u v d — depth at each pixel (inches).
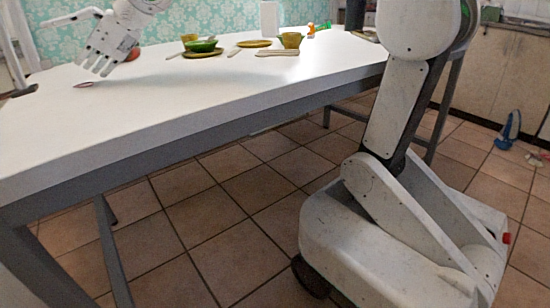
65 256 38.73
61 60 31.60
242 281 36.47
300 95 17.80
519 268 34.39
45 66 29.49
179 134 13.00
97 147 10.46
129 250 40.85
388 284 20.85
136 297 33.52
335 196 35.24
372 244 24.74
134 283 35.49
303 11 57.05
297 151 68.23
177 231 44.92
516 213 44.88
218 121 14.28
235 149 69.86
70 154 9.76
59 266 12.55
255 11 49.30
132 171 12.42
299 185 55.95
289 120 82.96
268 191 54.44
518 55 61.83
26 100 17.32
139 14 15.76
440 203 26.30
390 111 22.51
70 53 32.06
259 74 19.06
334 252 24.51
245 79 17.96
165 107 13.70
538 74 59.22
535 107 62.71
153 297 33.72
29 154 9.63
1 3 35.33
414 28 16.19
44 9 27.46
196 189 55.34
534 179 53.80
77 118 13.01
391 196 24.04
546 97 59.40
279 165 62.78
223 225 46.27
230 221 47.13
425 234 22.34
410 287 20.40
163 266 38.43
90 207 49.94
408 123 21.85
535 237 39.15
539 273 32.91
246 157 66.23
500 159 62.10
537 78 59.78
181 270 37.92
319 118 86.32
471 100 77.90
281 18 54.04
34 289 10.70
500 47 65.02
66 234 43.10
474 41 70.38
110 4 32.88
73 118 13.05
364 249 24.28
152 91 16.50
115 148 11.04
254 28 50.88
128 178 12.41
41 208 9.90
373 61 22.88
